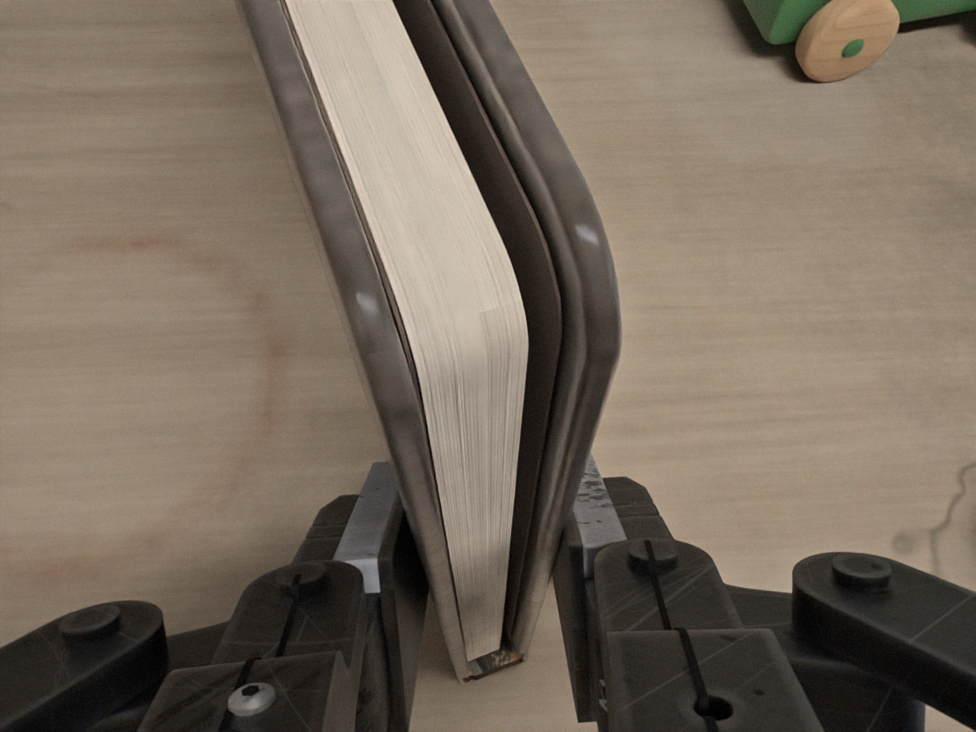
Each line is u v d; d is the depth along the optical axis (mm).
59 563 211
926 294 252
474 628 156
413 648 102
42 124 282
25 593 208
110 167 273
